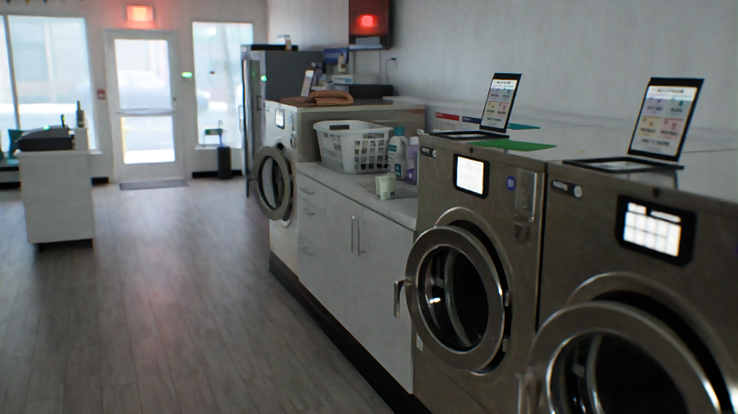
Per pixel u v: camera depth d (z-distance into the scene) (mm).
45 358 3957
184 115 9752
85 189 6122
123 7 9166
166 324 4460
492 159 2366
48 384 3643
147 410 3371
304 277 4632
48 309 4727
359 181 3880
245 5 9773
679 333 1706
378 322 3440
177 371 3790
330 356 3985
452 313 2795
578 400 2091
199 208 7955
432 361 2929
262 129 7596
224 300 4907
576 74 3770
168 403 3439
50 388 3599
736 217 1492
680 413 2274
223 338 4238
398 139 3954
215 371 3790
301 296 4793
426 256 2683
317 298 4388
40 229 6047
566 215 2019
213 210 7853
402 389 3273
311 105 4540
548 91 4007
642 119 2117
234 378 3707
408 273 2776
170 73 9641
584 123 3410
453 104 4656
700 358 1653
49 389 3588
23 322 4496
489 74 4574
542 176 2113
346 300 3867
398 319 3203
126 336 4267
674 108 2014
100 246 6316
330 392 3554
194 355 3994
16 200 8347
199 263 5799
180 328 4394
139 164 9728
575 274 2003
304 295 4733
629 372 2270
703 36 2996
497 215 2364
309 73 5267
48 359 3944
